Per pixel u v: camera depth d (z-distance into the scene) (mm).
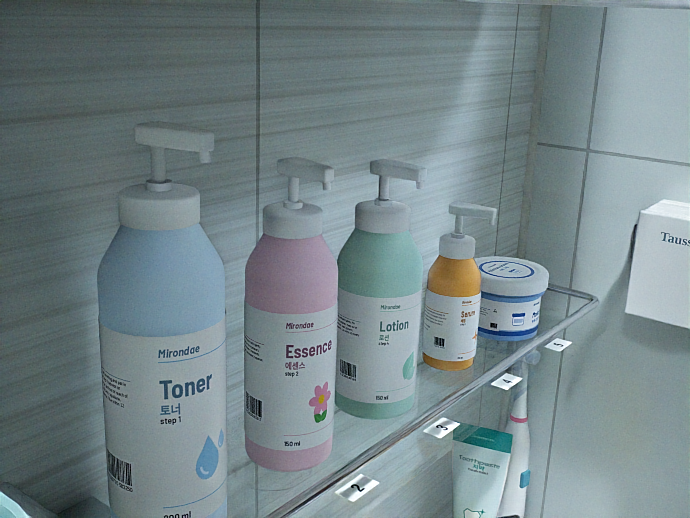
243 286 463
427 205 606
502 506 720
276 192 469
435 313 533
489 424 784
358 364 464
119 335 322
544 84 705
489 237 699
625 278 697
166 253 317
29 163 341
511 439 666
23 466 371
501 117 669
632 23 649
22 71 330
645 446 719
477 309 536
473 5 597
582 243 715
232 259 451
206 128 416
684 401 689
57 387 377
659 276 622
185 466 339
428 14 553
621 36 656
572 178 708
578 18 675
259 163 452
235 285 458
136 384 325
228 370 468
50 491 386
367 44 507
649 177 667
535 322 601
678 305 618
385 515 657
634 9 646
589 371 737
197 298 322
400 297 452
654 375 700
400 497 670
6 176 334
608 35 662
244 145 440
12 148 334
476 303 533
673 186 656
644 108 657
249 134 441
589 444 753
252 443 421
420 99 568
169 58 388
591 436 750
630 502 740
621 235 692
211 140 307
